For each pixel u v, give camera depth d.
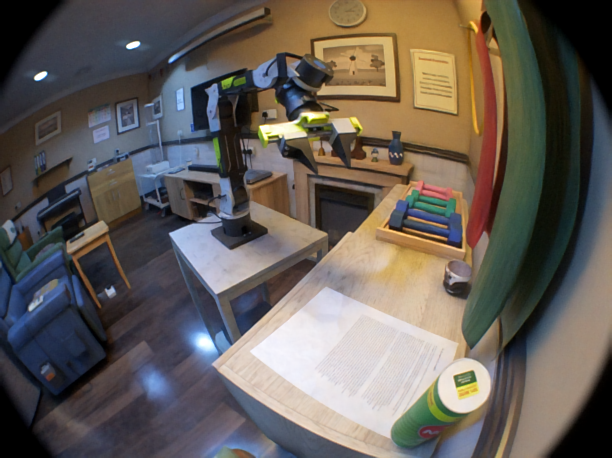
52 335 0.621
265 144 0.363
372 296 0.521
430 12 0.828
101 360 1.017
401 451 0.208
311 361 0.386
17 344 0.318
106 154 2.753
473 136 1.040
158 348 1.218
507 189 0.174
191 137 2.775
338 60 1.421
